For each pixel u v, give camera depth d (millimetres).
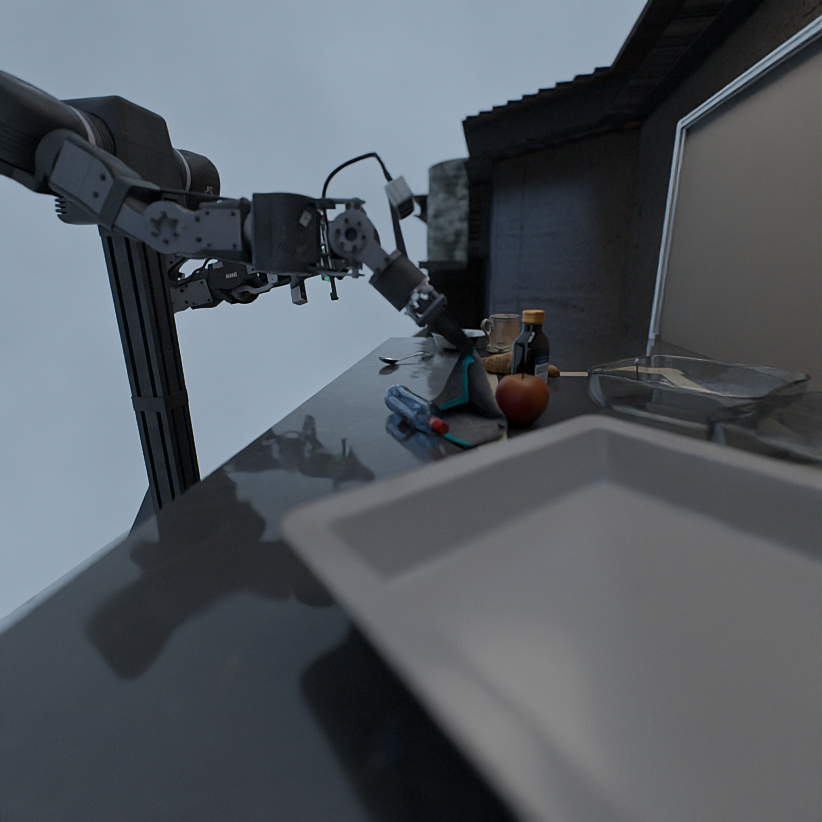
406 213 565
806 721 193
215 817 170
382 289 553
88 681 228
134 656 243
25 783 182
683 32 1701
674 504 364
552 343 1276
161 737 200
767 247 837
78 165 524
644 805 163
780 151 808
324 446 535
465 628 246
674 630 242
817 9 1240
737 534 328
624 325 2922
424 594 272
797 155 765
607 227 2994
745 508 326
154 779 183
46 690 223
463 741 137
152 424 782
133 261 703
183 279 881
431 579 286
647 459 381
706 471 346
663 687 209
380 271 529
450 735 199
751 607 258
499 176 3569
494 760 131
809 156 737
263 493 422
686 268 1158
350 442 547
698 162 1109
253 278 917
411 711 210
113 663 238
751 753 180
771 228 827
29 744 198
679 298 1194
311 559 224
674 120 2202
